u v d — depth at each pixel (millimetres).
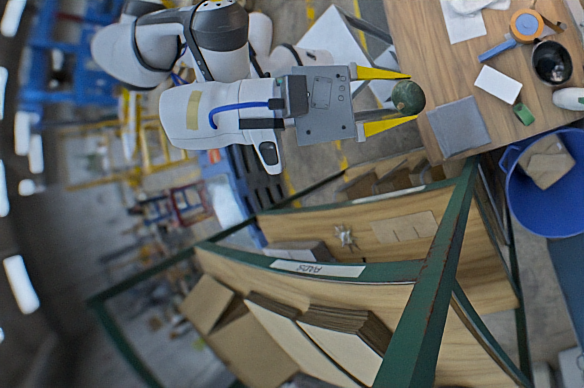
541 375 1271
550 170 1266
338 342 165
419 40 717
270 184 1438
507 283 596
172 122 82
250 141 172
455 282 266
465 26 716
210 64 142
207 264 225
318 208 618
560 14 715
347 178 1454
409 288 226
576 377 1039
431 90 713
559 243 1366
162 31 88
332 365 180
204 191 1433
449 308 225
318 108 247
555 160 1265
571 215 1027
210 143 126
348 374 189
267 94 186
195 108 108
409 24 719
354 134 279
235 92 155
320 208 616
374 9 1605
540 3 717
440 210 604
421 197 606
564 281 997
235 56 177
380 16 1602
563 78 670
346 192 1088
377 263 277
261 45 415
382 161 1456
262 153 173
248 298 194
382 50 1596
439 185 618
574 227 929
